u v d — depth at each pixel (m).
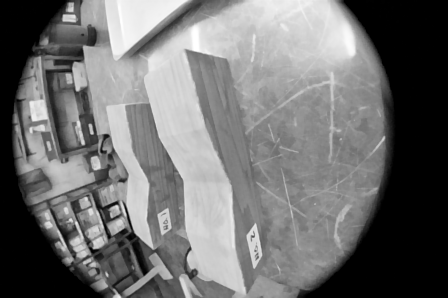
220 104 0.209
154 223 0.356
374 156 0.153
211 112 0.193
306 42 0.173
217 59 0.219
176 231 0.411
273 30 0.192
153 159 0.342
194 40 0.269
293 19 0.175
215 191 0.217
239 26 0.217
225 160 0.201
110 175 0.545
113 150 0.536
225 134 0.208
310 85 0.182
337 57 0.158
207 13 0.242
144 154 0.325
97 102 0.612
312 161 0.198
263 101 0.221
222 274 0.218
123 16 0.385
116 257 3.314
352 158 0.168
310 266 0.221
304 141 0.199
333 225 0.193
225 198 0.205
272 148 0.227
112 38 0.381
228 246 0.197
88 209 2.697
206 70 0.197
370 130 0.152
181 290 2.600
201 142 0.194
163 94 0.211
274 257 0.261
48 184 2.440
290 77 0.193
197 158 0.213
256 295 1.159
